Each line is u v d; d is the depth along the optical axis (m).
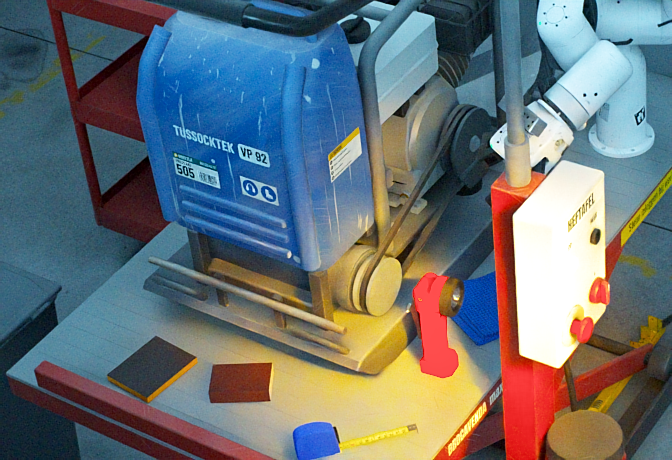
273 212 2.780
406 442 2.804
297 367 2.969
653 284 4.037
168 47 2.758
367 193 2.850
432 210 3.057
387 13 2.784
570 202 2.475
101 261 4.316
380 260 2.876
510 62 2.394
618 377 3.626
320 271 2.858
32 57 5.104
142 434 2.882
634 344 3.773
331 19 2.491
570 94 2.702
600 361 3.855
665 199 4.279
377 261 2.871
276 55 2.663
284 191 2.734
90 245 4.371
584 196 2.488
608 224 3.182
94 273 4.282
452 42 2.982
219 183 2.811
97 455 3.786
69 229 4.432
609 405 3.716
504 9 2.347
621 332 3.921
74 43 5.140
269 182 2.742
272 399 2.914
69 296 4.222
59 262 4.330
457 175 3.010
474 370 2.918
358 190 2.823
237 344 3.030
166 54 2.759
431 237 3.094
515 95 2.426
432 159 2.946
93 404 2.919
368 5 2.807
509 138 2.475
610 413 3.726
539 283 2.510
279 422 2.869
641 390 3.753
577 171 2.529
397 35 2.903
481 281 3.080
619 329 3.930
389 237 2.886
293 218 2.743
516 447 2.821
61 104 4.889
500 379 2.910
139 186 4.269
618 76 2.707
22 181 4.618
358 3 2.540
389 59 2.848
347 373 2.945
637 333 3.913
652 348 3.755
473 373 2.913
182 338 3.057
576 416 2.787
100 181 4.581
